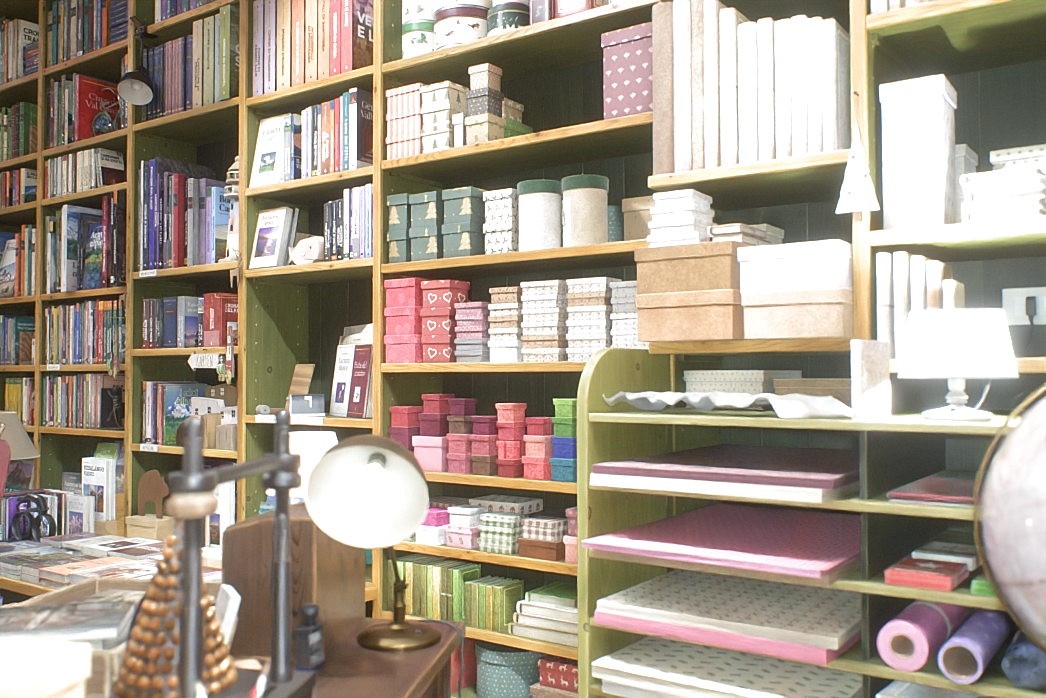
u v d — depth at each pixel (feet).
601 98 9.004
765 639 5.555
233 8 10.808
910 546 6.227
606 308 7.926
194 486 3.622
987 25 6.154
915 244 6.163
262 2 10.568
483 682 8.613
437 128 8.989
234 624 5.005
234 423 11.114
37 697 3.158
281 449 4.545
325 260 9.874
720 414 6.252
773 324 6.325
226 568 5.397
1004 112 6.978
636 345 7.710
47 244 13.039
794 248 6.242
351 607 5.964
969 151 6.613
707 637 5.755
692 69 6.995
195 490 3.623
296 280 10.930
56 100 13.109
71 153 13.016
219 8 11.007
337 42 9.837
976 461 7.040
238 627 5.379
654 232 7.048
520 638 8.280
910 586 5.259
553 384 9.257
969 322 5.171
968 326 5.168
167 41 12.085
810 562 5.438
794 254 6.241
